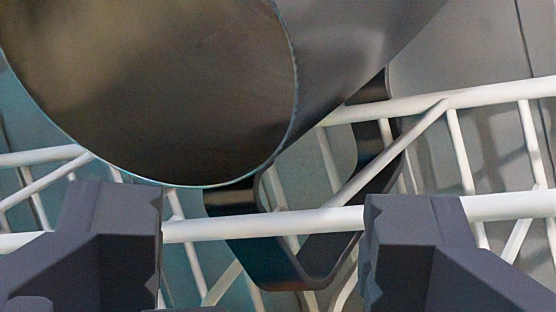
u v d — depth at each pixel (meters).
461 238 0.153
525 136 0.301
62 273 0.143
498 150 0.332
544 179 0.303
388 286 0.154
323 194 0.371
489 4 0.316
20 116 0.432
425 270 0.153
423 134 0.343
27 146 0.436
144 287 0.153
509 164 0.332
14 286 0.134
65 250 0.143
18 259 0.140
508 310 0.139
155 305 0.156
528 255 0.340
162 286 0.424
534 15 0.309
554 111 0.317
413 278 0.154
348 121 0.327
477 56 0.324
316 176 0.370
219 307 0.120
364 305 0.163
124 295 0.154
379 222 0.156
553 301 0.138
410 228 0.155
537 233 0.336
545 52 0.311
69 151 0.390
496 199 0.213
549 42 0.310
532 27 0.311
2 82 0.430
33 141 0.433
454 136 0.311
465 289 0.146
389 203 0.161
